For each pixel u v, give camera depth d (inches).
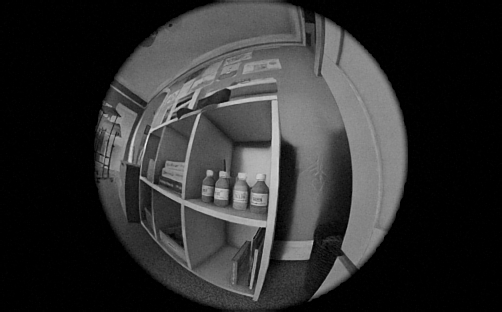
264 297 5.09
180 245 12.51
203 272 8.61
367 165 2.42
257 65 35.98
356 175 3.17
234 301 4.02
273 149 10.03
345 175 17.93
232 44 49.22
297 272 10.49
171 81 73.49
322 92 24.60
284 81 29.41
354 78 2.31
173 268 7.48
